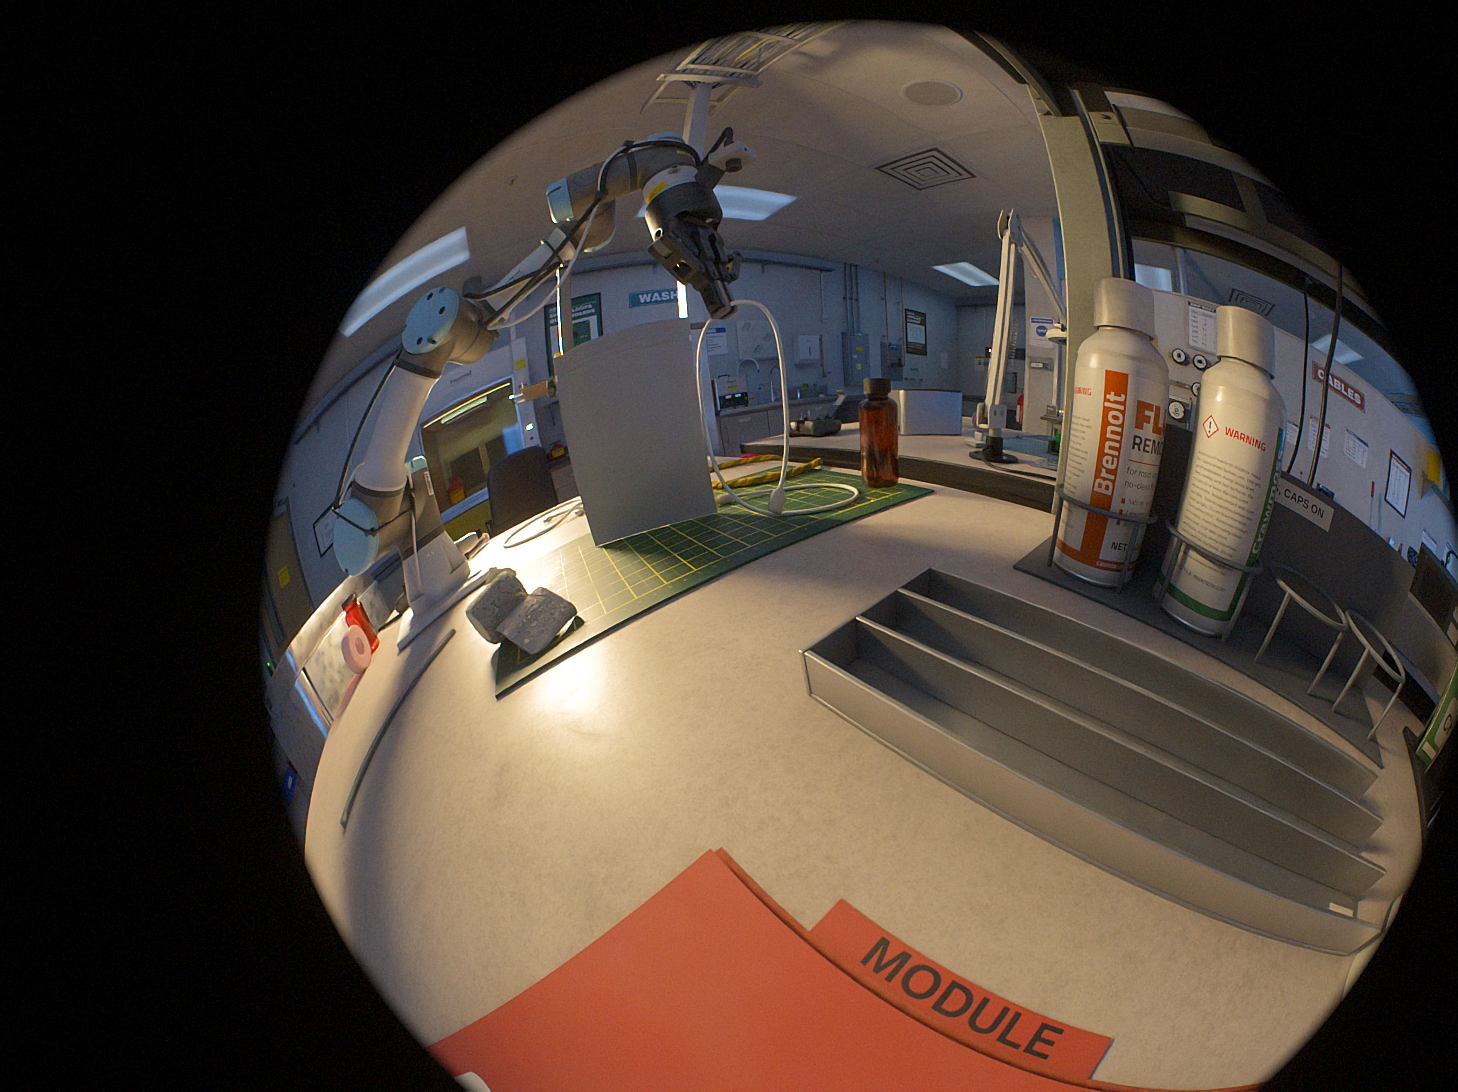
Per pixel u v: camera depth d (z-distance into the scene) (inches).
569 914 2.84
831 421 34.83
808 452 30.53
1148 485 6.80
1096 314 5.51
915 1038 2.04
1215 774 3.82
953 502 14.61
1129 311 4.74
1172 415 67.98
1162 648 6.60
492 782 4.24
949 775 4.58
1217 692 4.35
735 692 6.35
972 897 3.42
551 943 2.40
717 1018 2.13
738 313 106.56
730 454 112.12
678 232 6.68
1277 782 2.89
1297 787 2.55
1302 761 3.06
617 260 62.58
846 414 152.73
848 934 3.15
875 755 5.20
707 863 3.68
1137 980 2.04
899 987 2.62
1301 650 5.61
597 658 7.25
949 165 39.39
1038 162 29.13
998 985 2.50
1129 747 3.76
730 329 108.35
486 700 5.97
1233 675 5.60
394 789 3.07
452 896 2.15
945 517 13.08
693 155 4.79
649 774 4.88
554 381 22.11
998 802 4.15
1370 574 2.82
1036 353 91.99
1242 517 4.86
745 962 2.73
